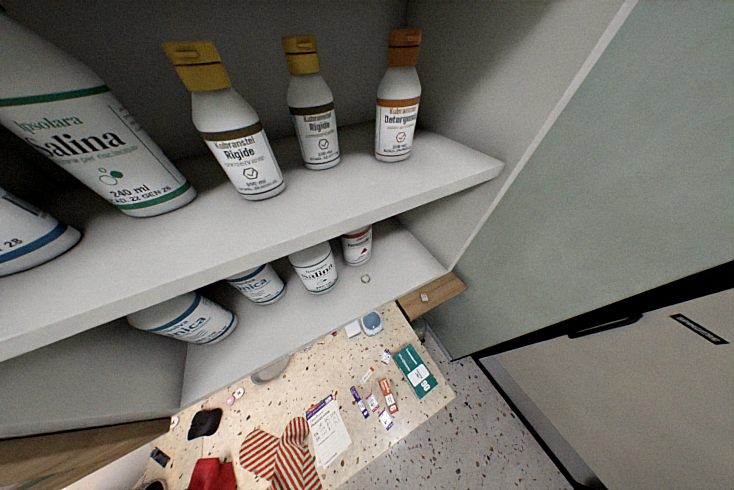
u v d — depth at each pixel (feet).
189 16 0.629
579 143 1.429
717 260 1.109
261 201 0.610
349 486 3.496
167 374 0.869
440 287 3.033
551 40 0.509
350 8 0.782
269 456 1.871
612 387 2.260
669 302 1.648
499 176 0.759
